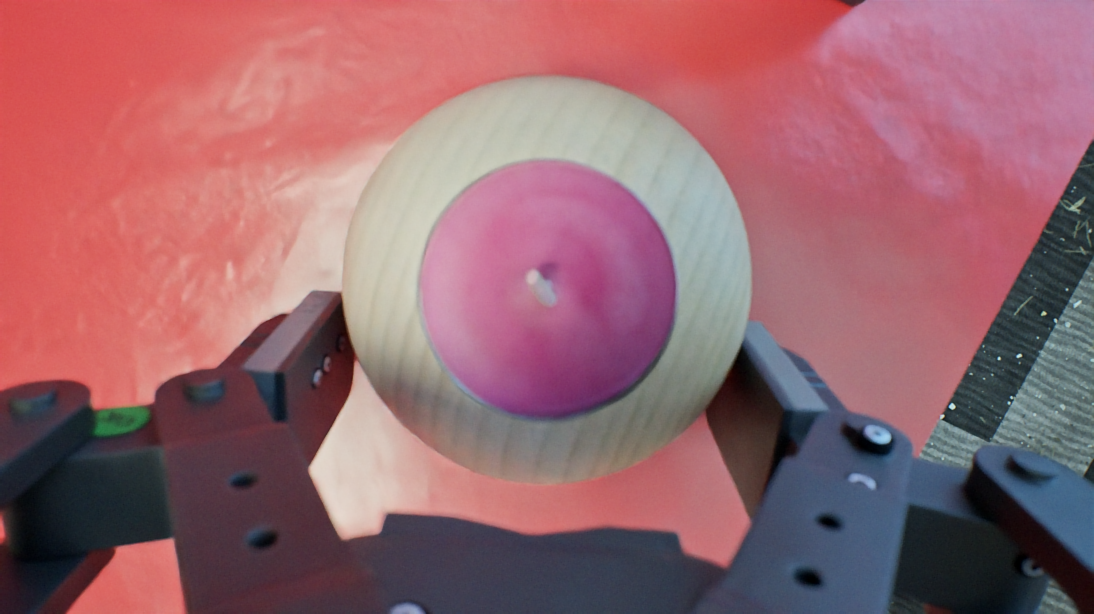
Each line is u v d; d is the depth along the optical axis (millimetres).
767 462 102
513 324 104
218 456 67
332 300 124
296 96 143
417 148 108
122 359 149
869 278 145
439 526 70
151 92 143
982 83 141
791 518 64
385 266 106
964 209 144
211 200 145
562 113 104
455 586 62
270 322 123
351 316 113
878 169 143
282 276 147
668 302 103
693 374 107
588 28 141
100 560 90
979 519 83
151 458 85
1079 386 881
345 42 142
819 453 85
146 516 87
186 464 66
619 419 106
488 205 102
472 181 102
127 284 147
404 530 69
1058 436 887
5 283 147
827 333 146
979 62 141
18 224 146
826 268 145
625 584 63
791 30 141
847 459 84
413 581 62
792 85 142
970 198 143
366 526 151
